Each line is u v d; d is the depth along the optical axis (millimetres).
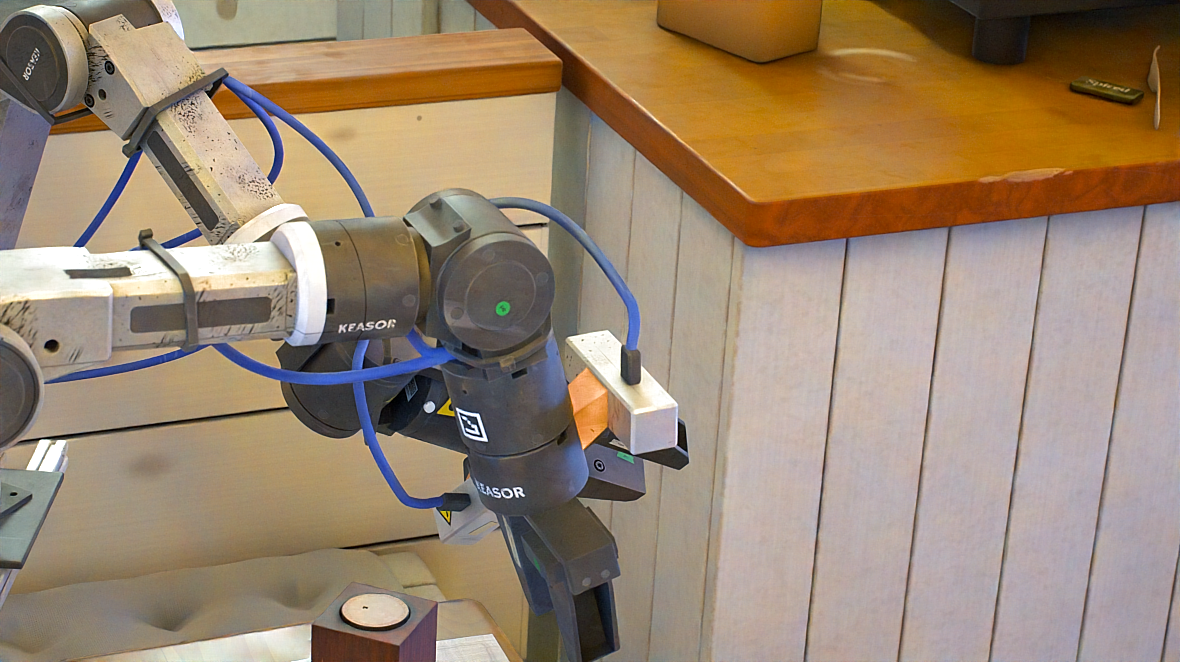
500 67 2307
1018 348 2268
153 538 2368
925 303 2211
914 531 2308
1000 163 2153
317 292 1237
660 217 2263
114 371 1782
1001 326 2251
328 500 2422
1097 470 2358
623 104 2258
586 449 1636
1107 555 2403
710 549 2245
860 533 2283
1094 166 2160
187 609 2244
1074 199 2163
